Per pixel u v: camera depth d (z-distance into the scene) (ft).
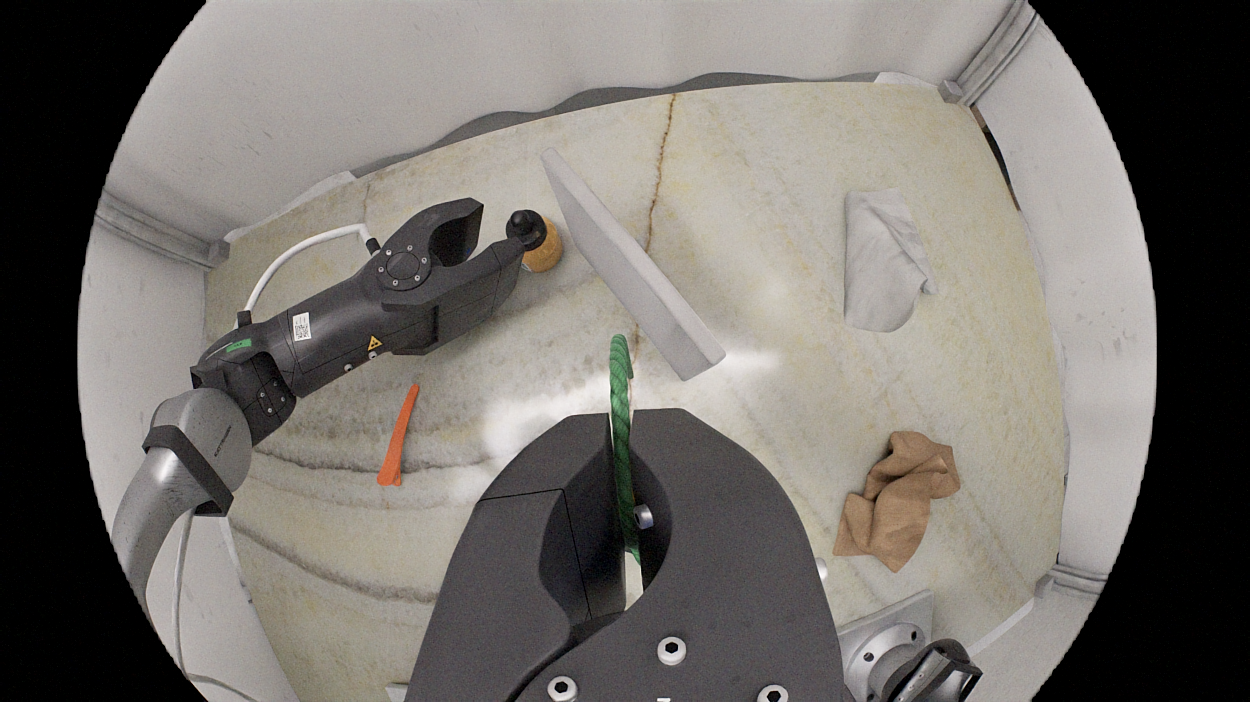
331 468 1.422
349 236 1.526
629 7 1.114
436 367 1.444
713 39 1.332
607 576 0.393
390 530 1.386
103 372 0.758
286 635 1.343
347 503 1.404
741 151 1.483
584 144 1.514
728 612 0.193
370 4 0.828
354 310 0.920
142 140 0.615
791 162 1.470
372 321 0.948
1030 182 1.275
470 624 0.195
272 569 1.384
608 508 0.378
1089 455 1.087
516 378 1.426
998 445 1.301
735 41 1.347
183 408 0.547
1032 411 1.302
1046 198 1.196
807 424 1.362
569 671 0.171
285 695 1.244
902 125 1.472
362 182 1.553
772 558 0.219
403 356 1.455
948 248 1.403
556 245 1.367
